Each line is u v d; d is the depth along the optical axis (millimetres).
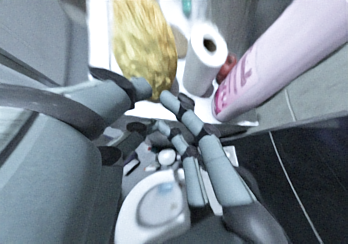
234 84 219
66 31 1038
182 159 93
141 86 65
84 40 1084
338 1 131
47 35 897
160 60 182
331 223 206
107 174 51
